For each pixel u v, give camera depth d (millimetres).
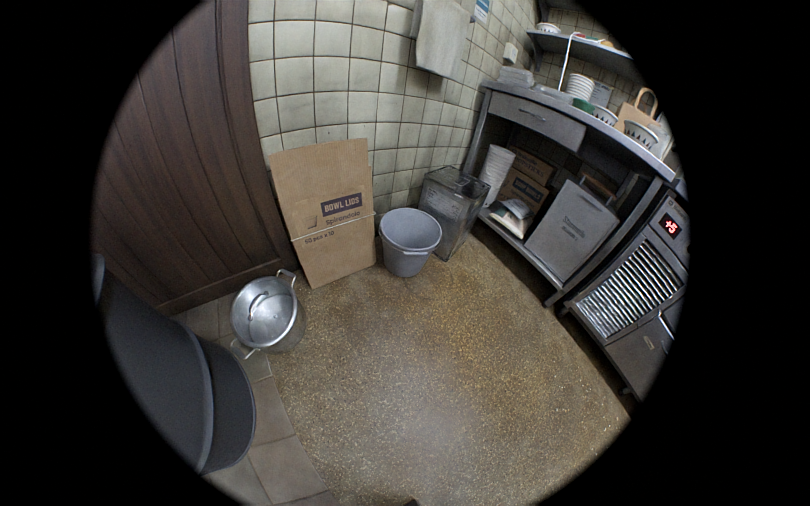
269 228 518
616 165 428
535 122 469
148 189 201
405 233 824
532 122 479
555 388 384
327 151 440
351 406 388
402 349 537
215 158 306
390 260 692
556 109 369
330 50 292
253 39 179
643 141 158
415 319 621
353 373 464
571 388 363
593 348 466
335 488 187
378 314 623
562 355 480
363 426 347
